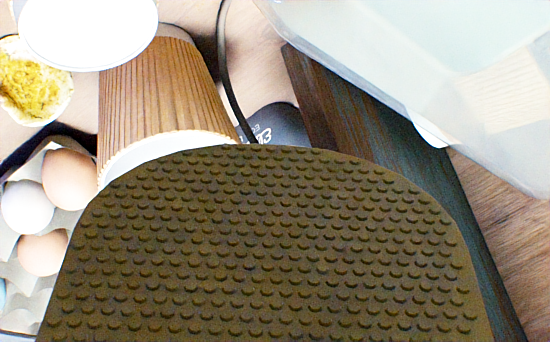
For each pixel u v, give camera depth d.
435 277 0.192
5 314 0.846
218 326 0.176
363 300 0.185
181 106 0.552
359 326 0.179
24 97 0.593
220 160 0.228
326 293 0.186
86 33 0.447
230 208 0.210
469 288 0.190
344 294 0.186
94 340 0.172
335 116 0.625
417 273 0.193
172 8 0.601
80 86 0.647
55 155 0.669
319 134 0.611
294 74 0.644
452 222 0.211
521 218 0.729
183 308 0.181
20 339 0.952
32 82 0.595
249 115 0.729
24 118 0.587
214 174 0.224
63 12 0.431
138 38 0.459
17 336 0.947
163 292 0.185
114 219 0.206
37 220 0.684
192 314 0.179
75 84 0.644
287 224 0.206
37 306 0.879
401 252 0.200
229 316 0.178
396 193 0.220
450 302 0.186
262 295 0.185
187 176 0.221
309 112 0.623
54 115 0.593
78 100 0.660
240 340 0.174
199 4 0.604
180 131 0.536
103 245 0.197
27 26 0.433
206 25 0.623
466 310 0.183
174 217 0.208
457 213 0.724
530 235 0.719
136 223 0.204
